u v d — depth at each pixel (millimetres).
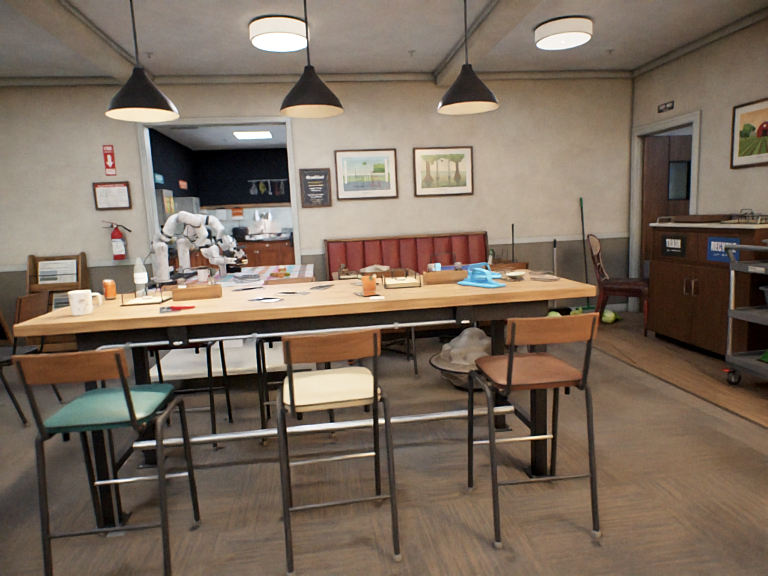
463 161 5708
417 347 5008
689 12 4108
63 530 2232
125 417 1762
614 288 5136
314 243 5622
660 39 4756
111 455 2234
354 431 3119
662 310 4735
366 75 5432
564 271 6053
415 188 5667
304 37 3925
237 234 10430
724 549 1914
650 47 4986
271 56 4721
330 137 5496
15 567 2001
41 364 1601
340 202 5601
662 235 4700
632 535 2020
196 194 10563
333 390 1901
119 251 5250
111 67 4398
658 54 5235
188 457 2146
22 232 5217
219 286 2480
